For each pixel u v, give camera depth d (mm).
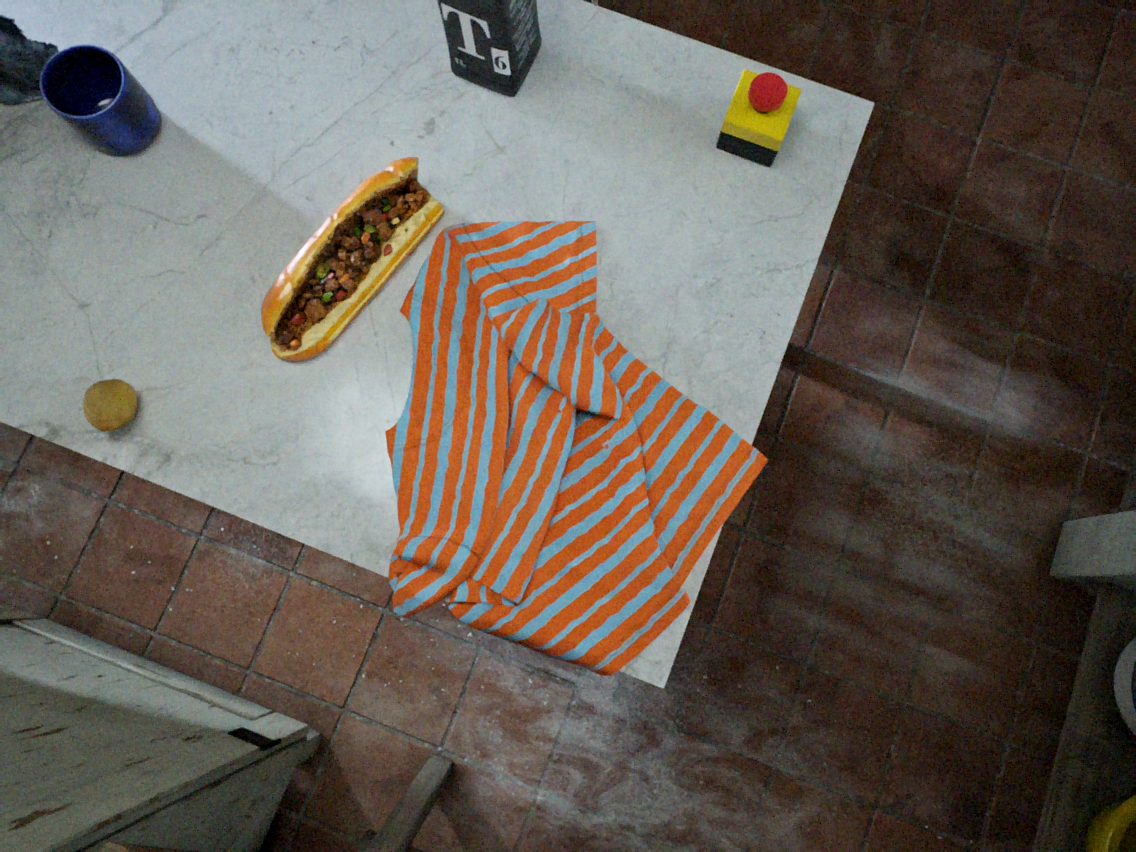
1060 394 1557
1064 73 1685
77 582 1469
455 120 874
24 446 1514
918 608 1478
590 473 801
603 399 780
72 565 1474
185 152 863
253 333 826
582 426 809
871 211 1623
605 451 797
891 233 1615
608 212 856
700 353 828
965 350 1571
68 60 809
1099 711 1322
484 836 1396
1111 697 1326
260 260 841
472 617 776
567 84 883
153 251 842
